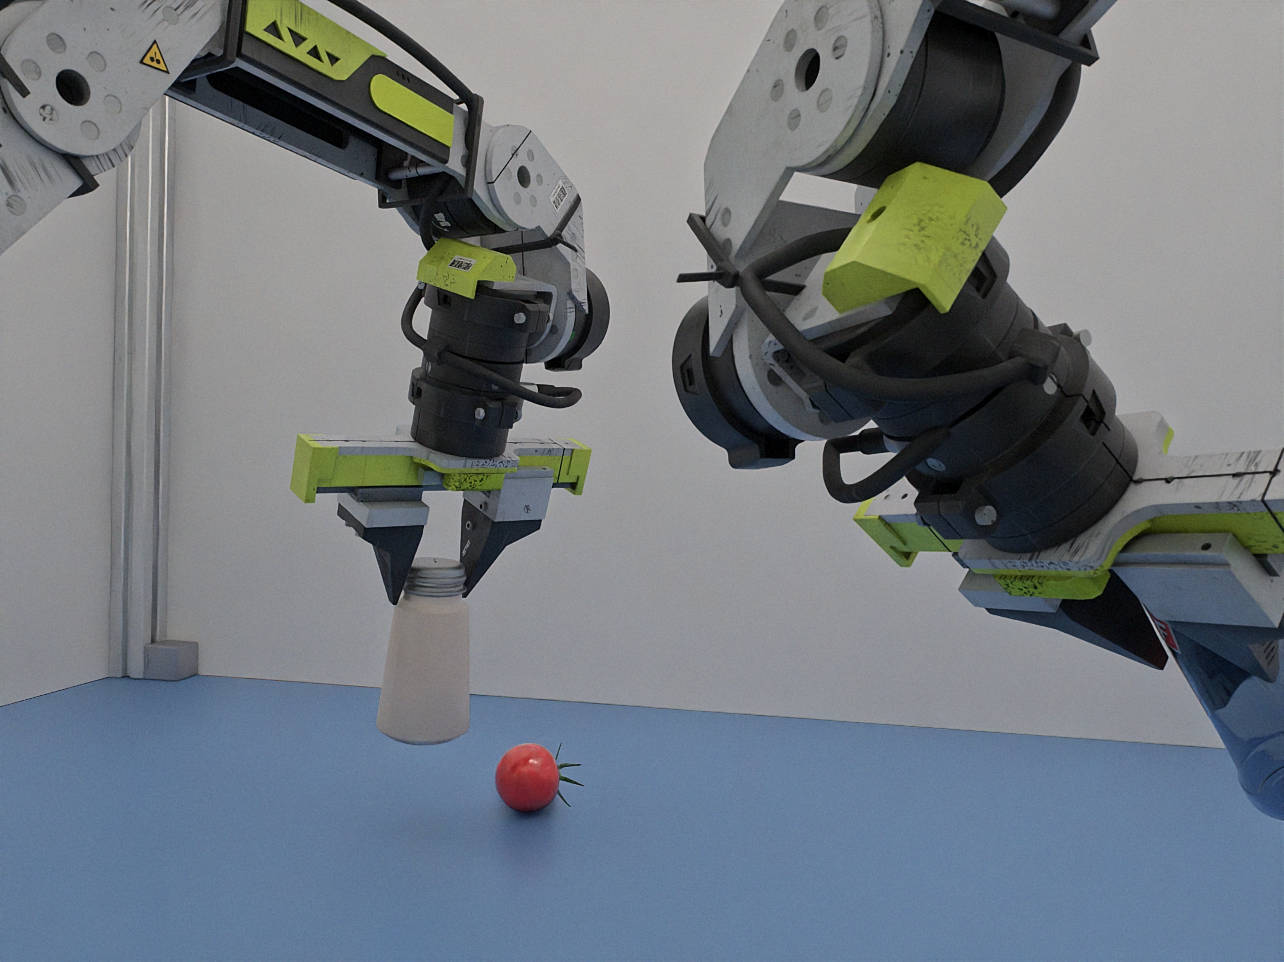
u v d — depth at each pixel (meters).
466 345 0.557
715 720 0.945
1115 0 0.280
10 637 0.942
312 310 1.061
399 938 0.497
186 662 1.068
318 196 1.058
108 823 0.643
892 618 0.944
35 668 0.972
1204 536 0.288
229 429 1.081
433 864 0.589
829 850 0.626
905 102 0.281
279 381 1.069
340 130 0.526
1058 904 0.555
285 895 0.542
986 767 0.813
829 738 0.891
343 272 1.053
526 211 0.555
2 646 0.933
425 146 0.490
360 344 1.050
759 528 0.968
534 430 1.013
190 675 1.075
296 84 0.425
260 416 1.074
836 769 0.798
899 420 0.300
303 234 1.062
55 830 0.628
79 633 1.027
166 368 1.085
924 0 0.262
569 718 0.939
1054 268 0.913
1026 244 0.918
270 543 1.073
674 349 0.364
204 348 1.086
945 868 0.602
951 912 0.541
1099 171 0.905
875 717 0.948
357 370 1.051
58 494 0.994
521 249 0.582
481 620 1.026
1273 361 0.878
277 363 1.069
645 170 0.988
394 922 0.514
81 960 0.467
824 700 0.957
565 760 0.804
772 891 0.563
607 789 0.734
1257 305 0.880
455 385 0.564
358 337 1.050
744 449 0.364
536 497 0.629
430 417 0.573
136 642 1.060
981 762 0.827
